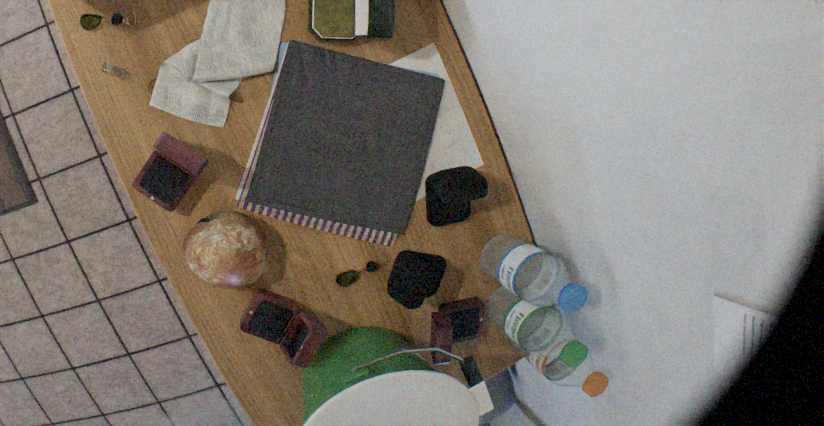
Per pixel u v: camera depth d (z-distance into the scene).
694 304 0.317
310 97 0.692
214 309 0.653
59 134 1.561
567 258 0.579
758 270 0.231
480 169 0.682
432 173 0.681
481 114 0.693
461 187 0.599
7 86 1.580
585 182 0.494
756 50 0.227
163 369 1.449
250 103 0.695
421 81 0.695
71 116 1.570
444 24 0.711
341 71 0.697
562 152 0.530
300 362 0.566
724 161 0.273
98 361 1.450
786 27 0.197
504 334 0.642
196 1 0.713
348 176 0.677
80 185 1.539
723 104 0.267
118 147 0.685
